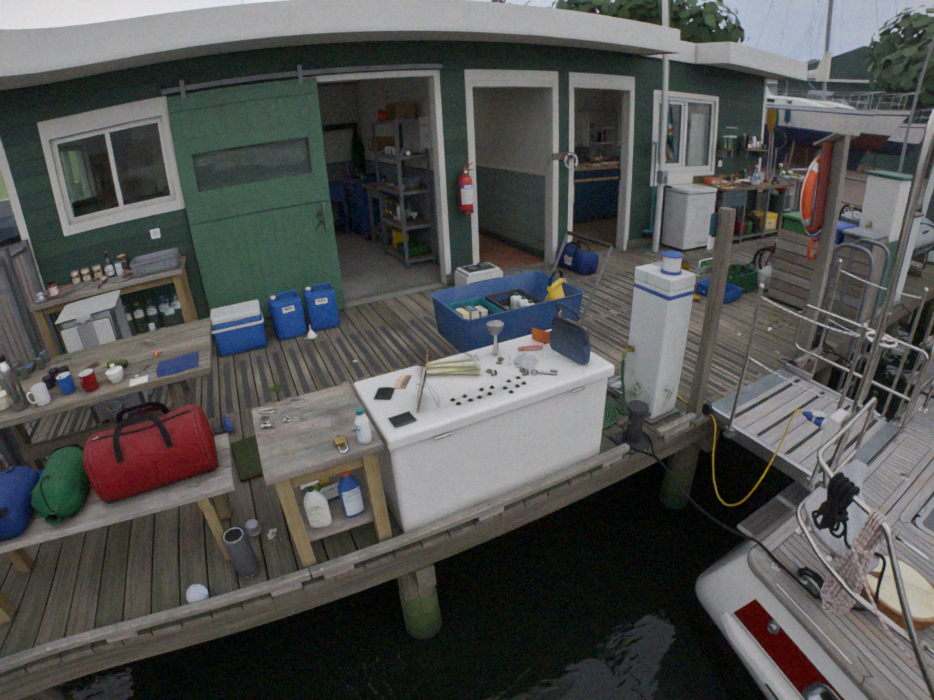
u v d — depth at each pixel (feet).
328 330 14.605
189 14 9.306
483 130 21.841
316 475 6.108
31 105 9.768
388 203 20.902
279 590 6.275
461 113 15.400
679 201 19.793
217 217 13.122
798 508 5.797
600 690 7.753
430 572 7.711
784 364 11.245
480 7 12.272
